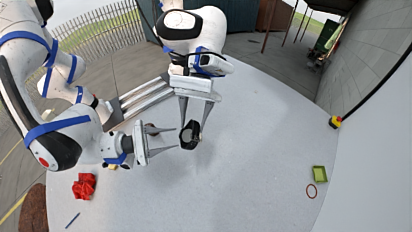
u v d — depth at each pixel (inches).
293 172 15.91
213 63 7.49
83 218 9.27
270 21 95.97
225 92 28.46
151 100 24.87
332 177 13.91
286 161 17.24
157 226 11.21
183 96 10.85
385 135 6.63
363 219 4.13
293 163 16.91
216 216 12.56
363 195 6.05
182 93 10.75
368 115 11.98
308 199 12.74
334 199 10.20
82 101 14.65
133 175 15.49
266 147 19.10
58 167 3.78
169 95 27.47
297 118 23.40
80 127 6.07
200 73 9.78
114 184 14.09
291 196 13.51
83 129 6.34
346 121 19.26
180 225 11.62
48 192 9.32
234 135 20.73
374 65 14.53
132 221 11.09
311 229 10.52
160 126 21.76
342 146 16.28
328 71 77.70
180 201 13.72
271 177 15.74
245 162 17.51
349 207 6.91
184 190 14.75
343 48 56.13
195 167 17.01
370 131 10.10
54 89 9.25
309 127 21.73
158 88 28.28
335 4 84.44
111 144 8.37
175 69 27.88
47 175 11.35
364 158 9.10
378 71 12.49
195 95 10.54
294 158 17.47
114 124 20.09
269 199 13.65
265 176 15.91
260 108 25.15
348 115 19.15
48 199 8.48
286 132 21.03
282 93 29.11
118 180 14.62
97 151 7.80
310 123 22.46
